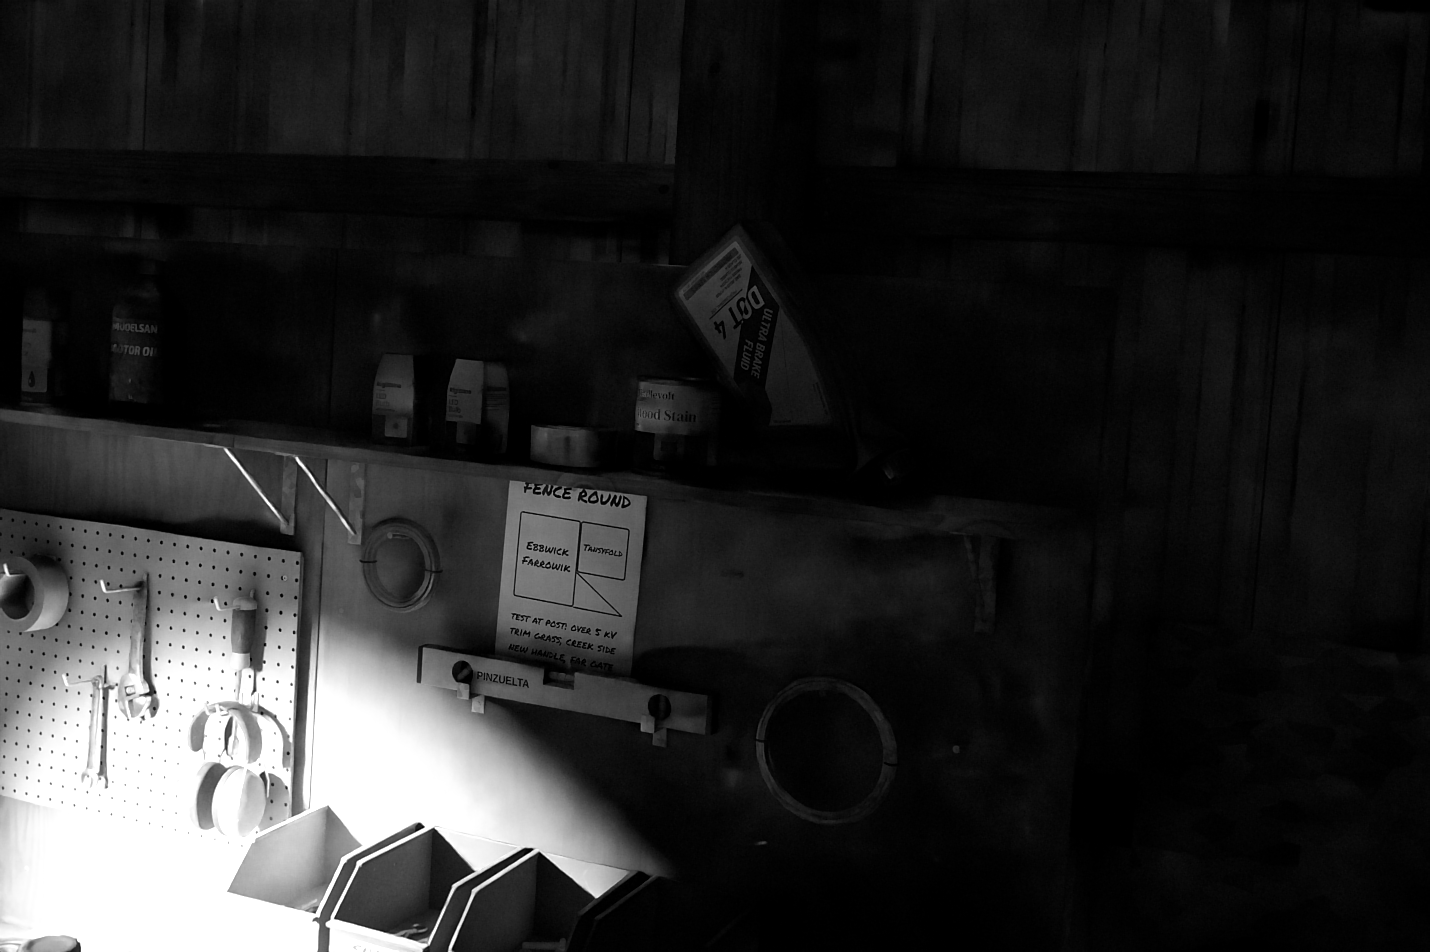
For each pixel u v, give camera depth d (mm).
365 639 2160
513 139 2264
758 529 1921
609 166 2156
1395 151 1799
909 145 2045
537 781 2058
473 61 2288
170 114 2517
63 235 2356
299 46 2408
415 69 2323
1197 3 1881
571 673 2030
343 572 2171
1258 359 1883
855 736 1879
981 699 1816
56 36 2603
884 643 1861
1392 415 1811
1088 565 1762
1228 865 1841
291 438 1989
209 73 2482
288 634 2185
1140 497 1924
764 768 1885
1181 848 1862
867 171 2009
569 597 2027
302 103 2408
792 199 1991
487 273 2063
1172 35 1893
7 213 2659
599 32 2200
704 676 1956
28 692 2385
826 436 1726
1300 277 1844
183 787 2160
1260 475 1869
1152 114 1908
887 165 2041
